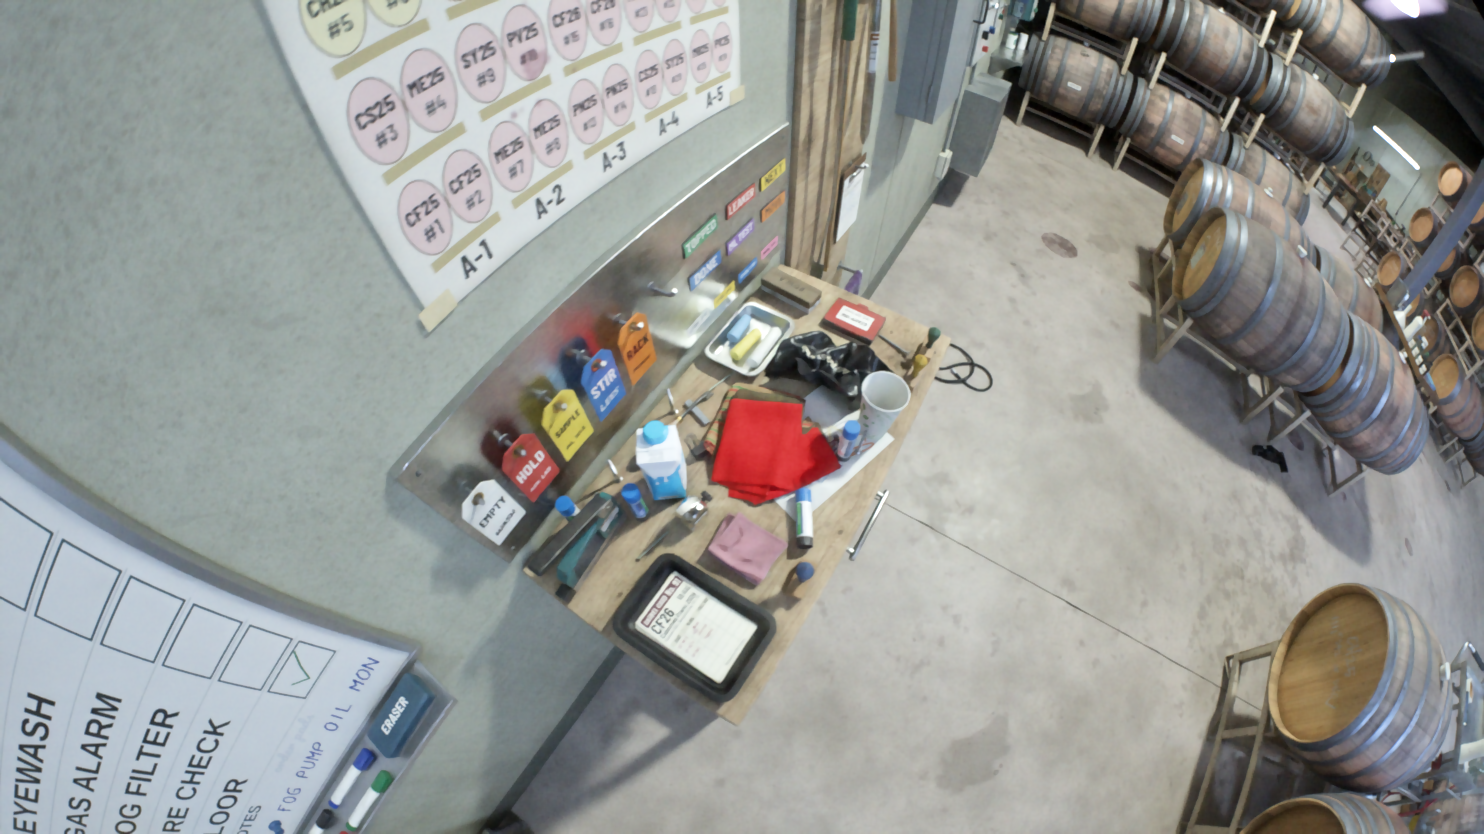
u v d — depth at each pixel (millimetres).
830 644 1522
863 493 797
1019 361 2092
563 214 497
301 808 411
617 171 530
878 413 761
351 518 418
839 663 1489
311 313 299
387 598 506
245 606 305
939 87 1145
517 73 344
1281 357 1388
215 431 251
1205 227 1690
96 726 129
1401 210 2843
